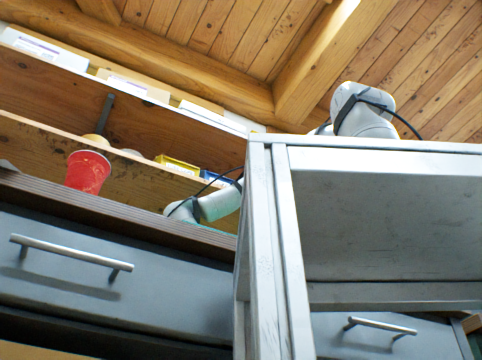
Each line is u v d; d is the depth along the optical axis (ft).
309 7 7.398
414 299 2.055
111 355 2.039
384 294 2.065
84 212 2.006
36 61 4.397
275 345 0.902
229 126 5.509
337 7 6.885
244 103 7.744
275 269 1.069
